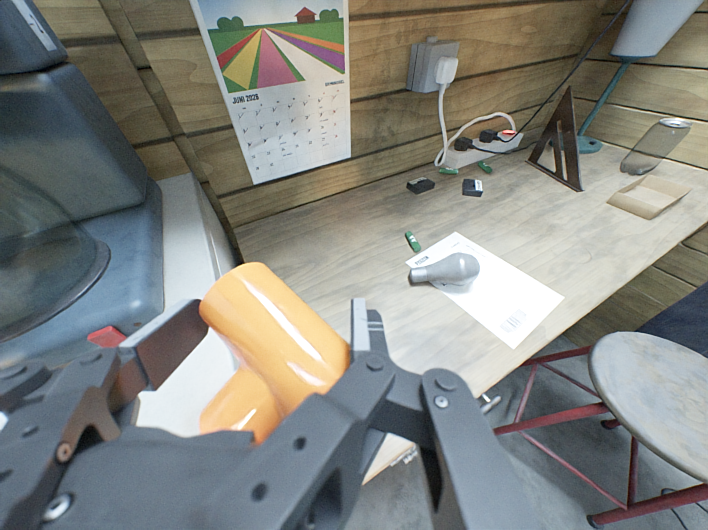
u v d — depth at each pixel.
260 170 0.481
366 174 0.630
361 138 0.554
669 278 0.738
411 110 0.569
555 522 0.713
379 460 0.253
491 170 0.647
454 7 0.465
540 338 0.333
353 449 0.051
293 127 0.458
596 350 0.569
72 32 0.281
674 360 0.543
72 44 0.286
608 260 0.422
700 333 0.691
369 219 0.540
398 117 0.565
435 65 0.465
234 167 0.463
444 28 0.482
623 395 0.502
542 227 0.491
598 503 0.735
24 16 0.195
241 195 0.506
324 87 0.439
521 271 0.416
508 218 0.517
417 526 0.722
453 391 0.059
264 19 0.345
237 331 0.099
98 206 0.267
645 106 0.655
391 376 0.064
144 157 0.388
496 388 0.966
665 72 0.607
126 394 0.079
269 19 0.347
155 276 0.228
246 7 0.329
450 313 0.367
